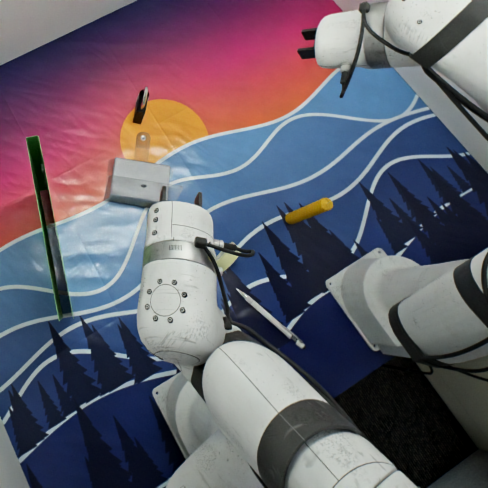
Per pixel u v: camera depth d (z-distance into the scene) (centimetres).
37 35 98.8
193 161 93.3
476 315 46.4
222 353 40.2
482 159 91.0
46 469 75.2
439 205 89.4
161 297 45.8
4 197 91.3
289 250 86.8
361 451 33.1
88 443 76.4
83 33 104.3
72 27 103.1
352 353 80.5
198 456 54.3
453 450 150.6
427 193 90.2
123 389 79.1
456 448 150.8
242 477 51.0
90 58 102.0
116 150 94.3
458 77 44.2
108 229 88.7
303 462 33.3
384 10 53.0
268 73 100.0
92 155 94.0
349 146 93.9
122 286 85.0
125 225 89.0
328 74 99.7
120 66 101.2
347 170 92.1
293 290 84.3
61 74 100.7
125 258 86.8
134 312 83.4
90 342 81.8
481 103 44.2
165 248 48.8
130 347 81.4
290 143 94.3
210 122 96.2
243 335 48.1
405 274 72.0
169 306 44.9
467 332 48.8
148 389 79.1
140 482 74.4
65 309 83.8
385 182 91.1
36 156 71.3
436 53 44.8
